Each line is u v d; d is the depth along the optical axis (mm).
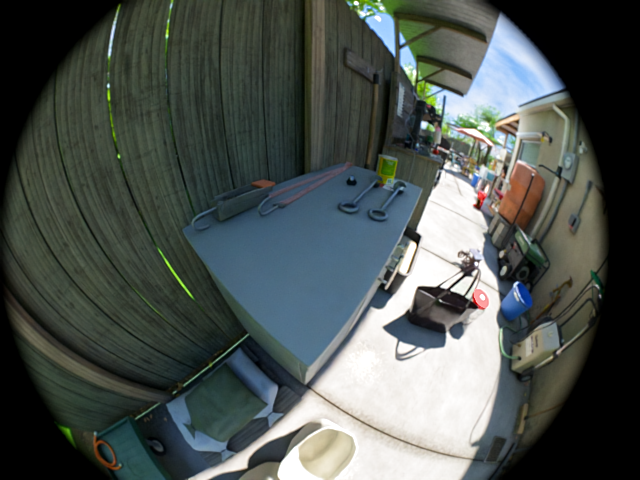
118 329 298
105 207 213
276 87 410
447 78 1249
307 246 316
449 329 781
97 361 205
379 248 312
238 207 391
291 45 327
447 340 774
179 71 191
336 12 278
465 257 1261
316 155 639
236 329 831
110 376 220
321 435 472
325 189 521
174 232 403
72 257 152
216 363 742
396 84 790
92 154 137
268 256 296
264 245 318
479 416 285
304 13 236
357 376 711
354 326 944
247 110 394
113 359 271
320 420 473
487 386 416
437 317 757
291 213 406
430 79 1653
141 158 247
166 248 398
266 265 280
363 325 945
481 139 4041
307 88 451
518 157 1283
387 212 420
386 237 338
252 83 349
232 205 372
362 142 1006
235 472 262
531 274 710
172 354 520
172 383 551
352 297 233
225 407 421
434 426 381
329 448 403
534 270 672
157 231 358
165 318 457
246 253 302
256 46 267
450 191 2982
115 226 251
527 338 379
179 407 419
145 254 346
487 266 1229
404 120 1211
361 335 896
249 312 214
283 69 380
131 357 344
